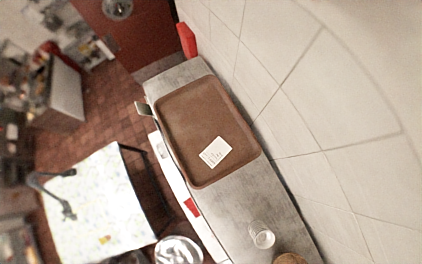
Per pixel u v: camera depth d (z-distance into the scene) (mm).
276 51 302
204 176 590
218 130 641
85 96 2535
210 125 647
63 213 949
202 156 609
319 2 152
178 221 1950
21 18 1239
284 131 453
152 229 1230
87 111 2438
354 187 248
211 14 463
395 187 153
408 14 72
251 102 581
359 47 140
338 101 217
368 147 189
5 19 1079
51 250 1642
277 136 514
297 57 256
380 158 171
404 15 76
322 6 152
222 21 430
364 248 253
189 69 762
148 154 2221
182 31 774
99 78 2646
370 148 186
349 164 245
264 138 639
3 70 1540
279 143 524
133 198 1290
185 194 1238
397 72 109
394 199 158
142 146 2255
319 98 258
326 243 463
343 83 191
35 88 1609
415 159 116
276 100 411
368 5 101
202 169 597
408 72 97
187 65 769
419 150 109
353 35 138
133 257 1488
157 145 1338
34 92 1587
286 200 584
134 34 1573
